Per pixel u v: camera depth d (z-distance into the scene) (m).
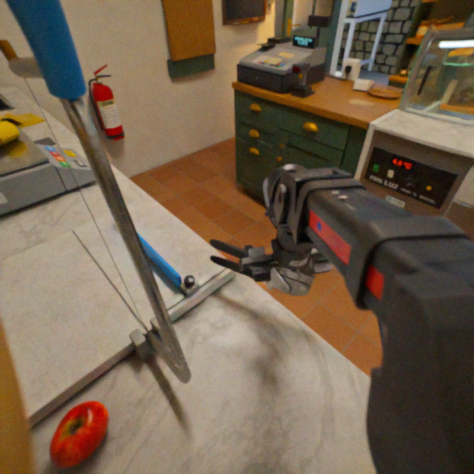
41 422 0.481
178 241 0.740
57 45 0.191
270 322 0.602
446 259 0.140
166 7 2.218
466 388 0.104
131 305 0.599
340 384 0.511
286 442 0.449
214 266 0.674
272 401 0.492
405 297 0.115
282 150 1.910
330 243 0.230
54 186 0.925
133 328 0.560
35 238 0.809
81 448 0.414
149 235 0.760
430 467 0.115
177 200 2.485
